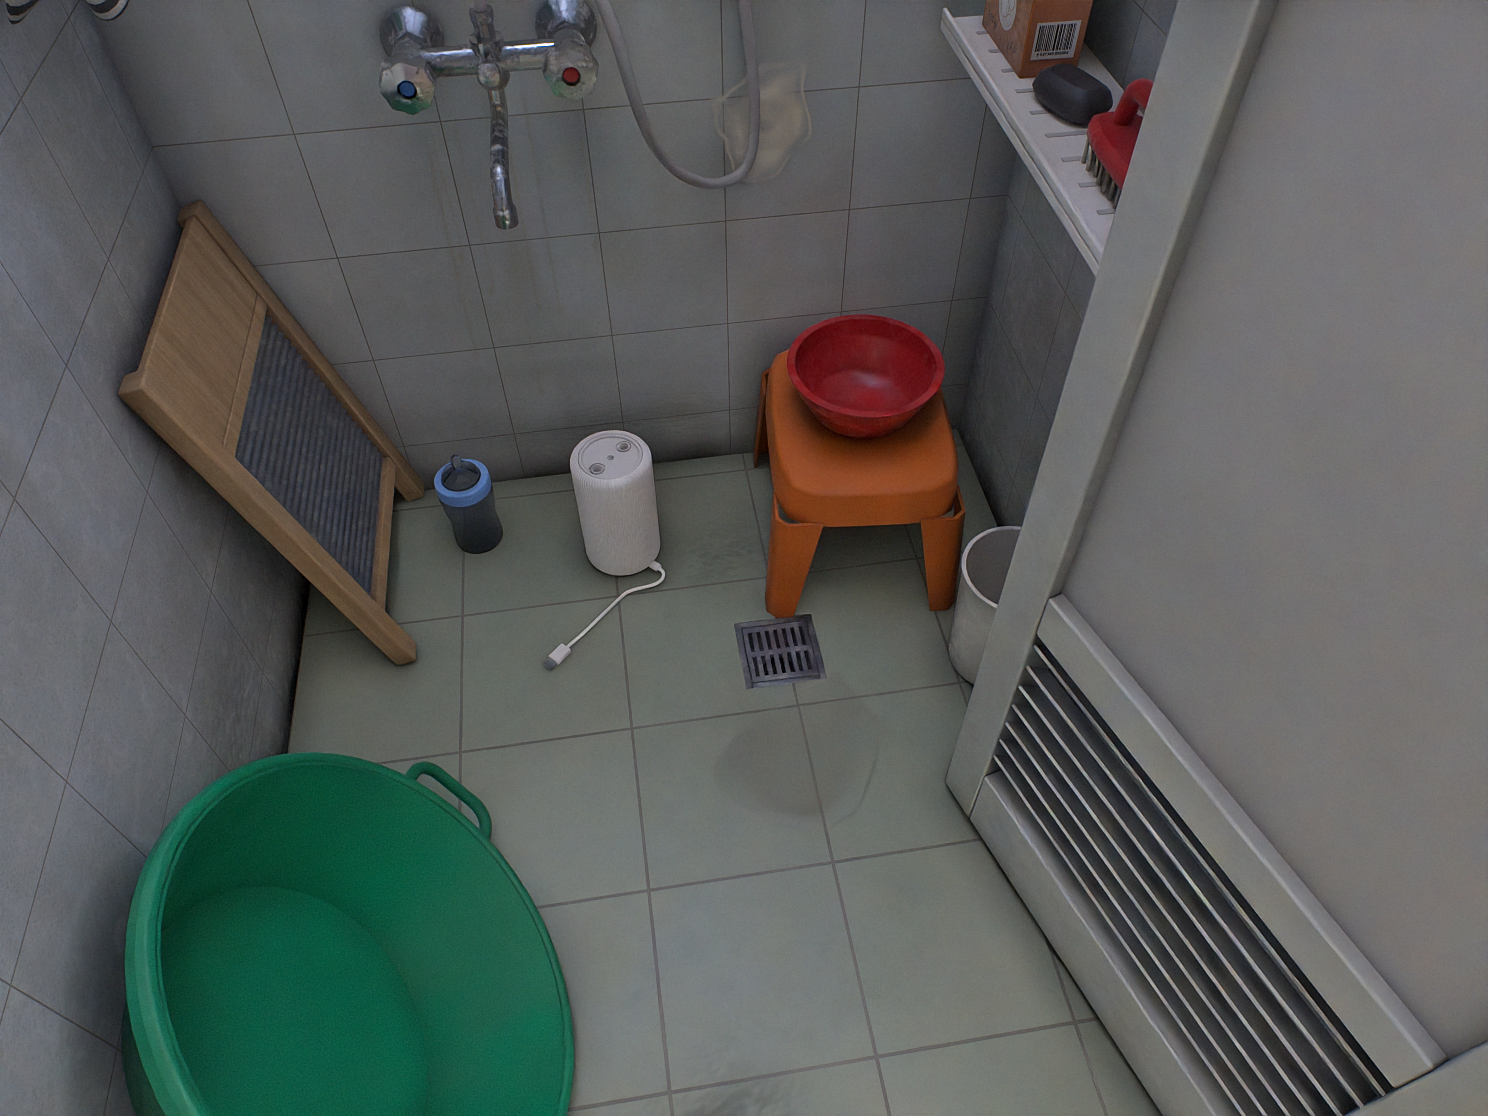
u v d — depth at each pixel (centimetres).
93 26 97.0
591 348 135.5
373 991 100.7
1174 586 71.2
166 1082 67.3
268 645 122.5
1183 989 87.6
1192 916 81.3
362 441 135.7
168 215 109.0
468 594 136.9
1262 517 61.4
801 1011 103.5
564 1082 94.2
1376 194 48.1
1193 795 75.1
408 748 122.4
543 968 102.5
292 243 117.8
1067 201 81.8
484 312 128.8
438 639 132.3
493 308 128.5
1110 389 68.5
